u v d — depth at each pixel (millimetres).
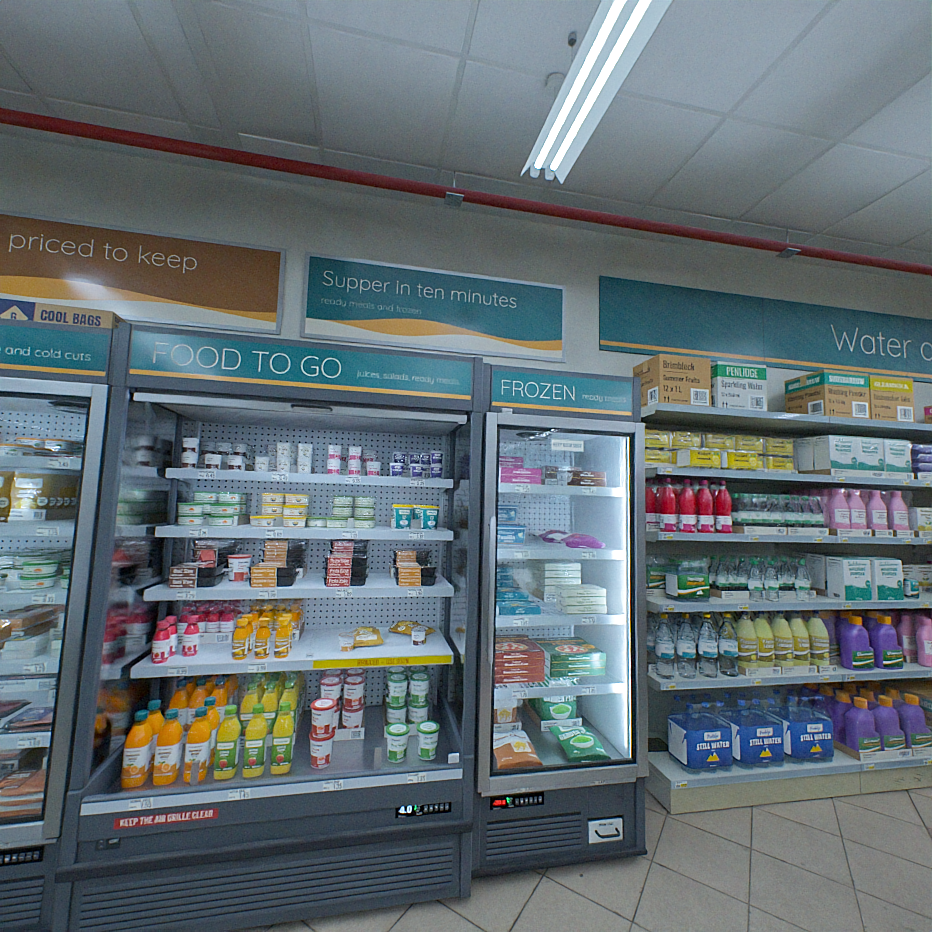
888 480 2634
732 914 1631
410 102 1987
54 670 1554
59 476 1972
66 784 1446
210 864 1479
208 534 1843
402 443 2387
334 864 1550
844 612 2704
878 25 1637
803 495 2802
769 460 2717
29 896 1444
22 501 1835
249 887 1495
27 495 1837
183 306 2341
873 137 2113
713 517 2542
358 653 1884
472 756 1664
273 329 2421
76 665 1470
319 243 2521
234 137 2217
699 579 2359
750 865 1860
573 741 1959
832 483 2695
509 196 2566
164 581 1949
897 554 3061
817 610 2530
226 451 2086
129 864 1413
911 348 3298
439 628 2300
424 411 1779
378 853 1579
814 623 2517
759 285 3097
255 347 1639
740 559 2556
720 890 1731
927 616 2925
